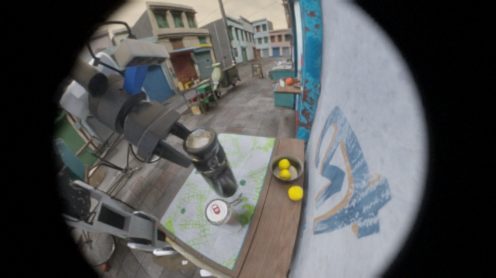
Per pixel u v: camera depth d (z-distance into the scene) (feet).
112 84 0.320
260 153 1.604
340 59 0.510
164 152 0.523
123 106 0.371
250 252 0.802
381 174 0.231
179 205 1.237
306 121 1.600
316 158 1.166
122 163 6.800
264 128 6.103
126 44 0.186
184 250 1.011
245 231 0.944
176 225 1.058
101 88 0.281
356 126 0.427
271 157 1.520
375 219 0.203
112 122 0.360
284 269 0.642
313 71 1.072
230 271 0.700
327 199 0.669
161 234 1.786
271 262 0.708
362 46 0.248
